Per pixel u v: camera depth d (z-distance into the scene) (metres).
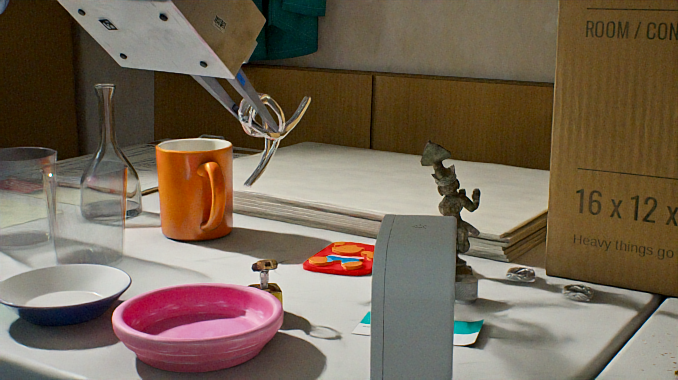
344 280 0.847
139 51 0.732
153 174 1.270
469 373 0.650
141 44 0.719
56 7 1.709
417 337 0.526
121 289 0.761
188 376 0.645
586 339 0.710
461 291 0.782
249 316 0.726
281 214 1.041
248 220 1.053
